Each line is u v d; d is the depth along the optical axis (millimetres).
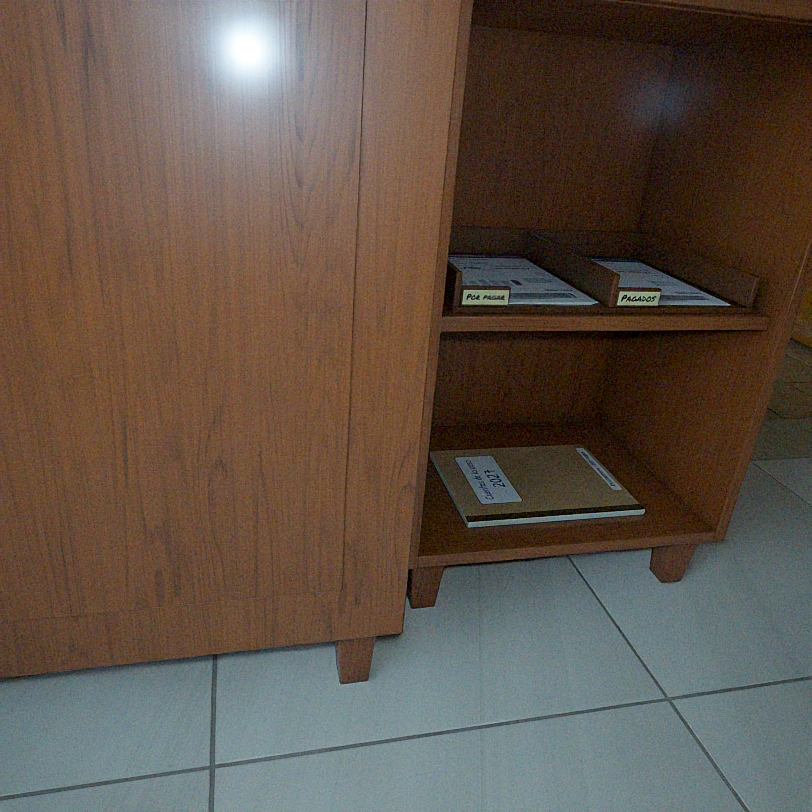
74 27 369
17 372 440
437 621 779
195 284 441
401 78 418
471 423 1035
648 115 892
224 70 393
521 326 659
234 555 538
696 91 827
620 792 602
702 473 838
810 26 585
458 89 536
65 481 479
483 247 867
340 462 523
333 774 597
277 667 701
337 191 437
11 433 456
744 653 769
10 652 532
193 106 398
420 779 599
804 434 1321
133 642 554
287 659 712
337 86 410
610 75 859
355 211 444
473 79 824
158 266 431
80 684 664
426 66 419
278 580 558
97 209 410
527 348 1001
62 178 398
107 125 392
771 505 1069
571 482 883
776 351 720
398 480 545
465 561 748
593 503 840
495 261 831
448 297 657
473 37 804
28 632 528
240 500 518
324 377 490
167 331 450
